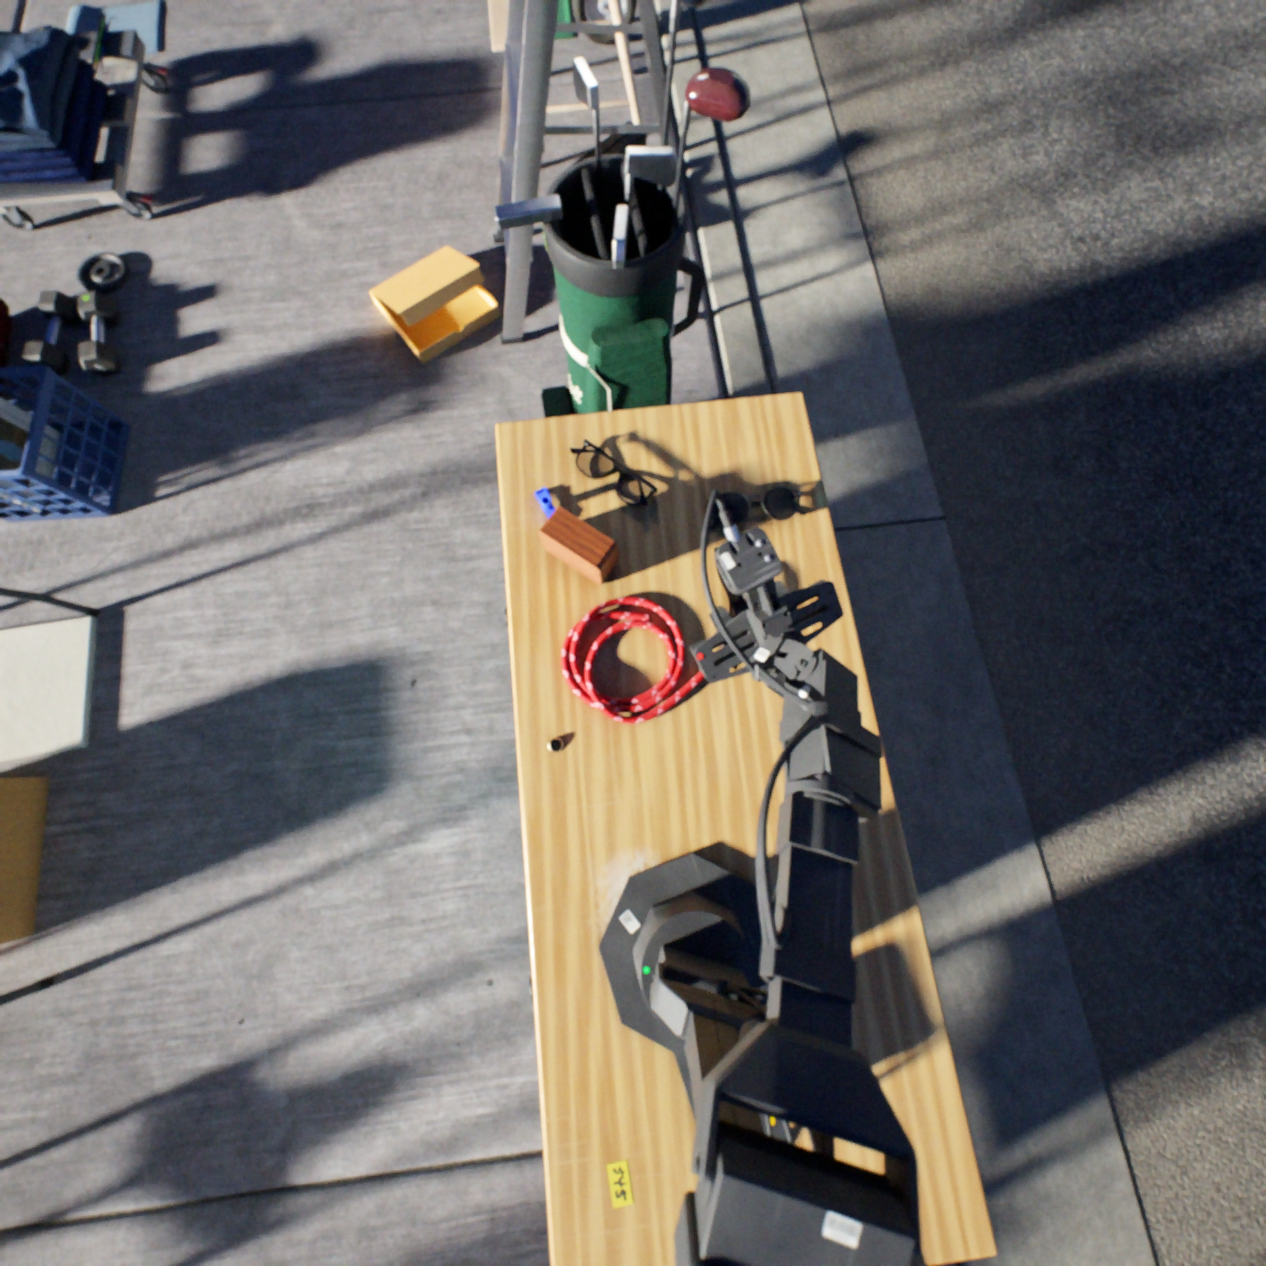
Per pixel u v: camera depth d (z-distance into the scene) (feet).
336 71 7.335
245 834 4.970
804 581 2.620
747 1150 0.880
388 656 5.378
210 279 6.488
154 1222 4.272
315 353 6.239
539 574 2.624
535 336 6.306
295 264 6.546
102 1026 4.594
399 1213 4.288
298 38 7.487
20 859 4.742
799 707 1.383
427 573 5.592
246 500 5.785
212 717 5.227
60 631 5.355
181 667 5.344
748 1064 0.927
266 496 5.797
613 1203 2.020
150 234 6.649
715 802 2.370
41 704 5.180
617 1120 2.084
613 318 3.461
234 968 4.703
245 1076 4.509
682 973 1.795
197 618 5.466
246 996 4.652
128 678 5.316
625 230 2.930
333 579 5.572
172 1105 4.458
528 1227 4.269
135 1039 4.571
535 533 2.676
